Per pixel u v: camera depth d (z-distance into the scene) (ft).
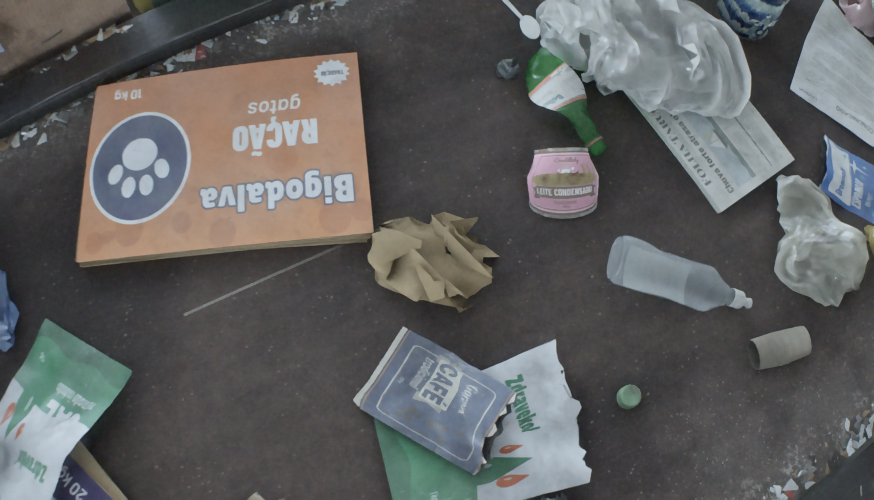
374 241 2.895
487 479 2.663
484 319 2.937
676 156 3.236
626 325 2.941
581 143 3.251
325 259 3.012
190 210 3.001
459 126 3.261
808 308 2.988
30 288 2.927
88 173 3.059
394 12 3.502
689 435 2.774
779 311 2.980
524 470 2.657
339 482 2.688
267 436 2.742
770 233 3.121
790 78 3.480
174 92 3.221
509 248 3.051
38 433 2.570
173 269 2.979
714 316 2.964
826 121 3.388
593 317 2.951
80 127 3.230
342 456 2.724
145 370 2.818
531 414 2.735
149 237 2.953
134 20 3.335
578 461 2.691
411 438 2.702
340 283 2.976
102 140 3.120
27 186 3.110
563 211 3.096
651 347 2.909
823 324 2.961
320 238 2.981
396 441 2.728
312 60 3.294
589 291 2.992
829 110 3.394
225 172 3.070
